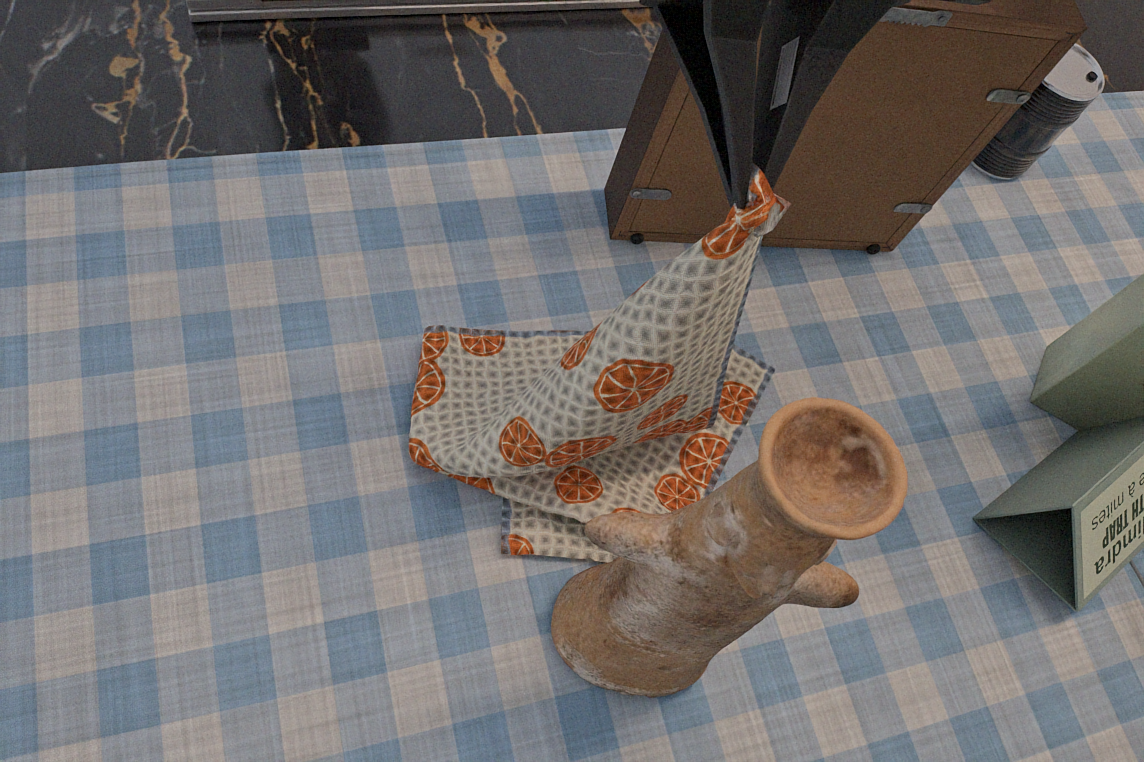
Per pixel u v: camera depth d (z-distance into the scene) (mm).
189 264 522
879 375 583
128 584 439
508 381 518
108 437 468
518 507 491
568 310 559
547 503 482
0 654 413
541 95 636
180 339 500
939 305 619
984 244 653
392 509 481
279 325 516
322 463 485
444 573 471
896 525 536
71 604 429
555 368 430
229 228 538
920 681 496
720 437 536
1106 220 690
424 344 517
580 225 590
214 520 460
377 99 605
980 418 583
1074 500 486
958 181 677
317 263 539
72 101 557
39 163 533
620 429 429
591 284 571
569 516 479
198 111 572
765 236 601
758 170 331
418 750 431
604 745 449
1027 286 643
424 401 496
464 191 584
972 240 653
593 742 448
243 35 607
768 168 328
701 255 348
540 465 444
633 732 454
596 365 398
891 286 619
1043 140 648
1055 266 658
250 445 481
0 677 409
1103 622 534
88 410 473
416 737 434
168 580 443
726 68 312
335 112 593
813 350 582
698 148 517
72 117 552
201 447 476
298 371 506
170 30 597
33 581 430
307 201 557
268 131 576
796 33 324
